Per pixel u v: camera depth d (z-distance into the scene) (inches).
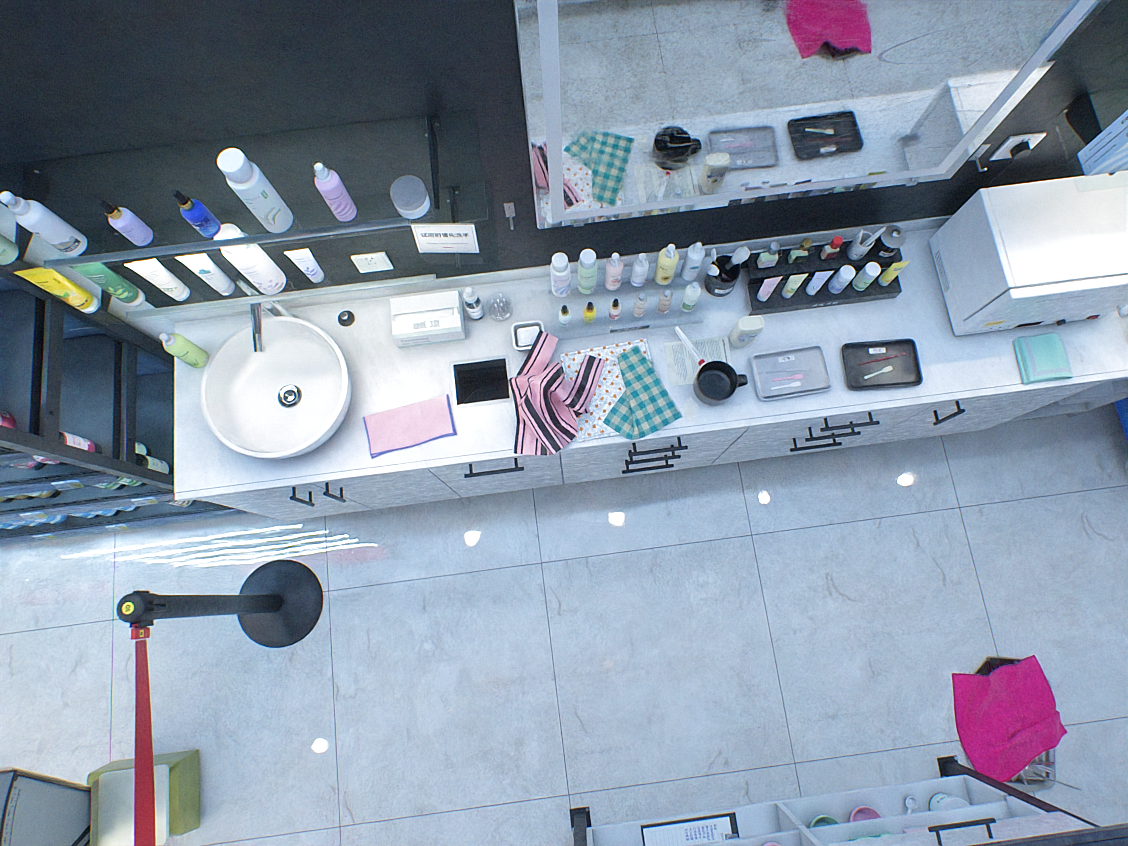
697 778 99.30
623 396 77.53
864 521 107.42
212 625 104.84
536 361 77.45
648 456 91.43
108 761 100.61
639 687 102.19
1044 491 108.20
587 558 106.55
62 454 65.48
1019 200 70.65
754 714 101.18
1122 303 74.27
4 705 102.52
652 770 99.60
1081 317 77.87
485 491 102.04
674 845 90.91
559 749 100.36
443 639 104.03
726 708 101.41
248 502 86.39
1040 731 98.91
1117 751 99.55
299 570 105.60
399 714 101.67
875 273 74.78
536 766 99.88
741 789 98.91
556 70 48.08
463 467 82.53
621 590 105.41
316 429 76.13
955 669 102.32
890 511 107.73
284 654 103.77
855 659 102.78
